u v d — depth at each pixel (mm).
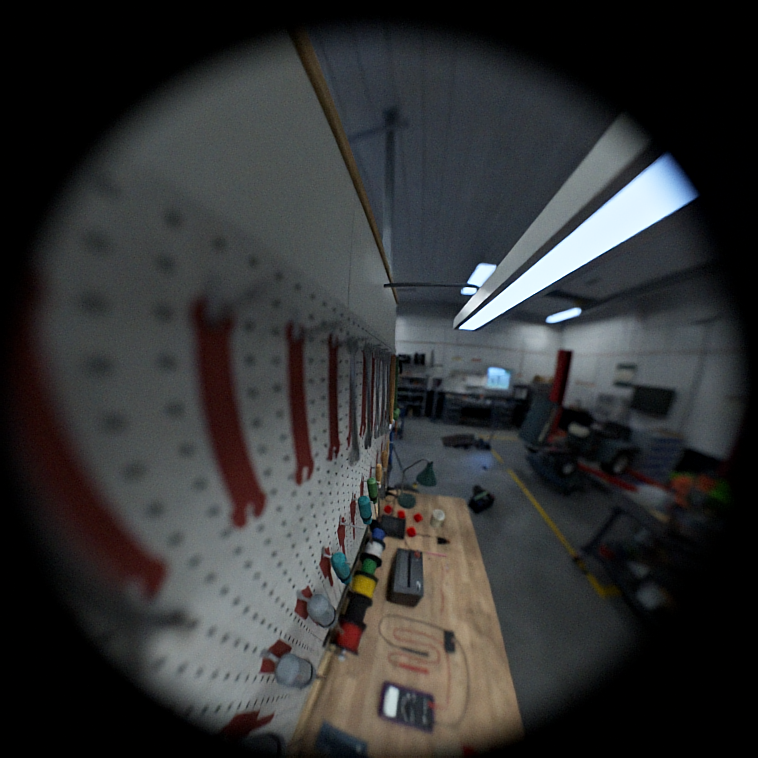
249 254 77
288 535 137
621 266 1091
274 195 89
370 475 542
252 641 63
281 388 131
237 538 81
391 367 582
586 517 1123
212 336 69
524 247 144
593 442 1605
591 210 53
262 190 78
